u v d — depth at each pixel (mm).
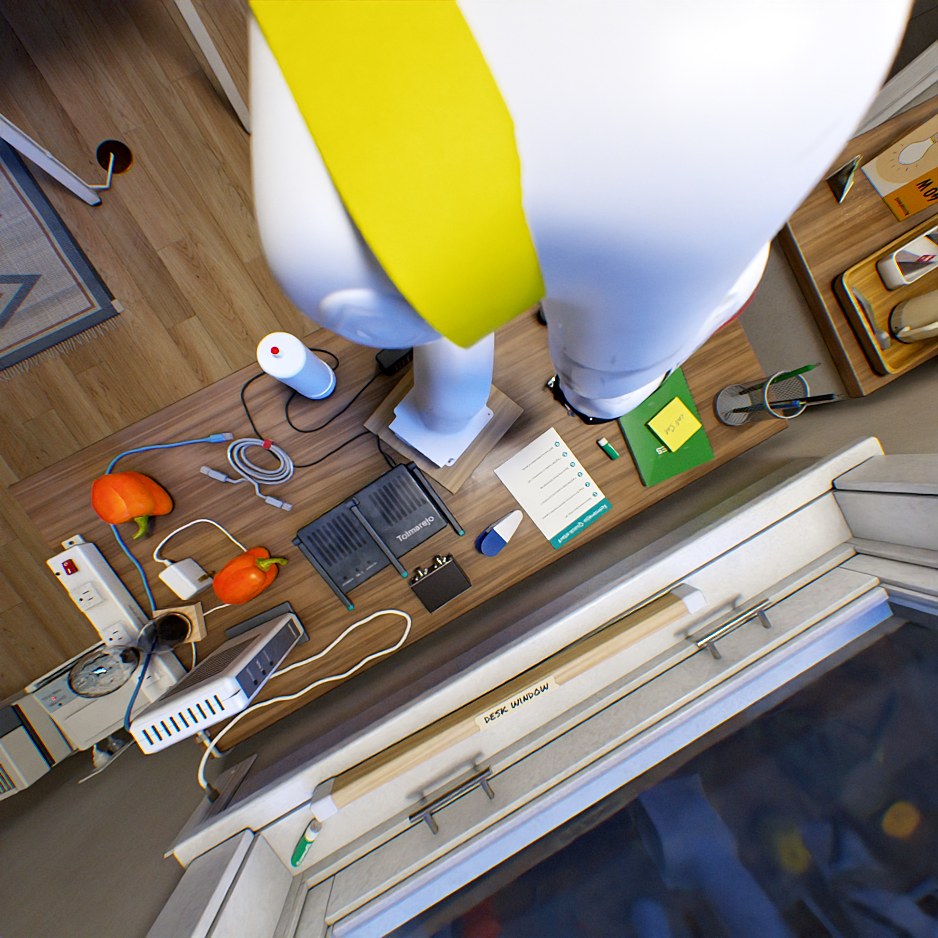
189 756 660
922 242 566
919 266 540
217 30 1162
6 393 1160
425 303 85
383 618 573
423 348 282
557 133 61
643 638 384
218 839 376
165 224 1179
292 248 87
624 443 597
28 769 818
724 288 101
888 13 53
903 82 725
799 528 425
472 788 387
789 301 610
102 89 1139
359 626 570
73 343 1168
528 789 354
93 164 1148
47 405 1174
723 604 420
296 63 74
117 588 515
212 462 534
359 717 467
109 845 511
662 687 384
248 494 541
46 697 759
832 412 636
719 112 56
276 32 76
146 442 523
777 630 378
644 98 56
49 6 1112
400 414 475
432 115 64
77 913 408
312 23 72
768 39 52
